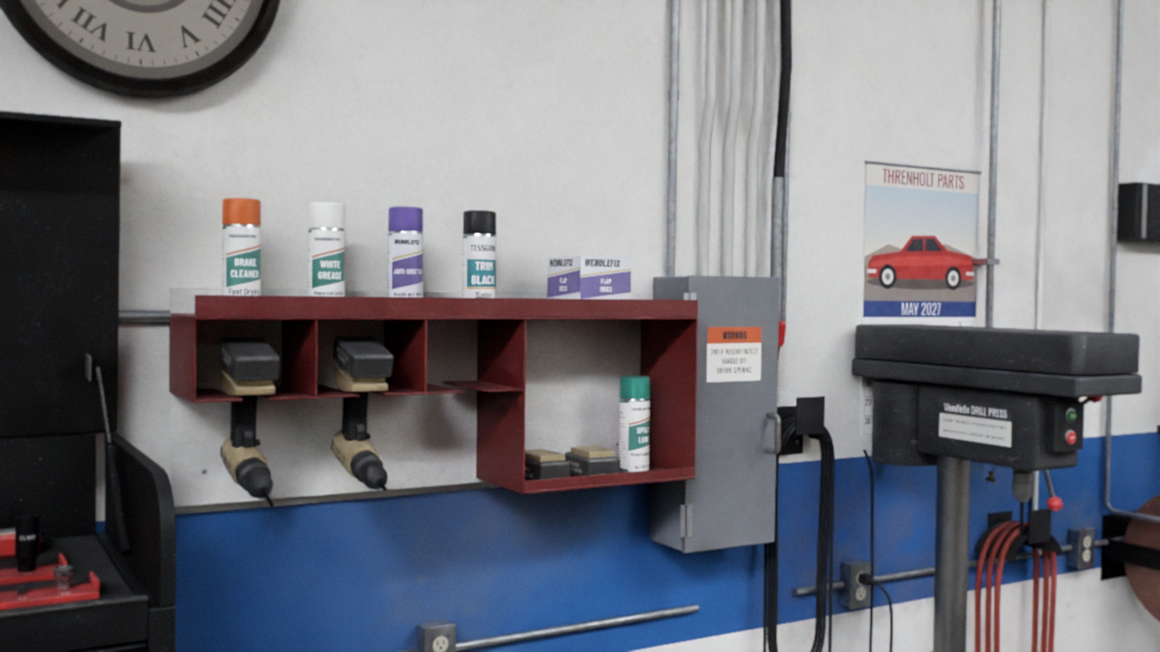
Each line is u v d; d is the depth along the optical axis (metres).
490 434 2.242
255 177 2.091
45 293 1.850
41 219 1.834
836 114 2.808
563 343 2.394
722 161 2.635
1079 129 3.285
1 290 1.817
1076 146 3.281
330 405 2.142
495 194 2.341
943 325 2.825
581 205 2.446
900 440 2.743
